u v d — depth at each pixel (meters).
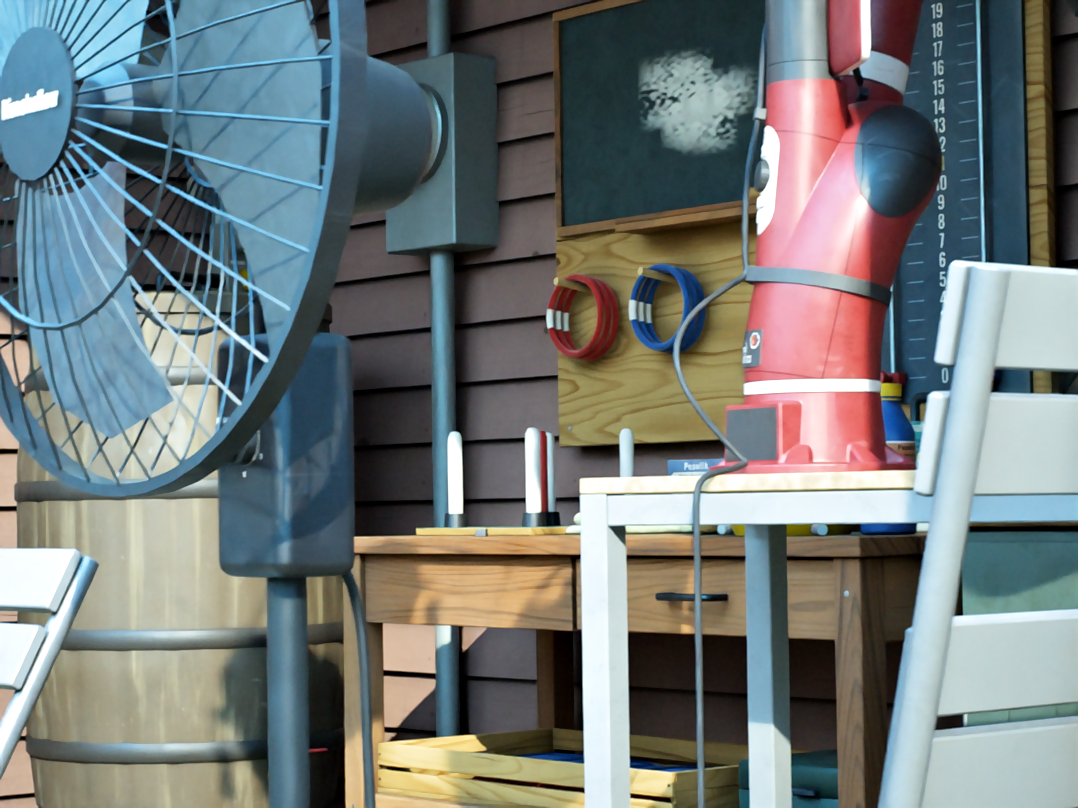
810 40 2.518
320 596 4.173
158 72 1.488
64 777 4.106
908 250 3.590
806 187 2.506
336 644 4.214
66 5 1.573
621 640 2.525
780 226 2.510
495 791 3.666
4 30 1.615
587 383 4.125
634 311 3.969
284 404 1.536
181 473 1.448
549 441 4.081
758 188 2.537
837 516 2.337
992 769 1.544
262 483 1.544
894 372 3.583
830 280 2.471
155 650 4.029
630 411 4.044
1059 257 3.439
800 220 2.502
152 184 4.737
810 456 2.465
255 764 4.082
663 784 3.394
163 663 4.029
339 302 4.736
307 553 1.541
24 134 1.480
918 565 3.162
